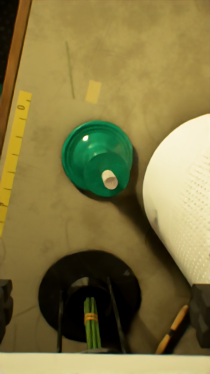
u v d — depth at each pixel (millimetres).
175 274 513
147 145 453
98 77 422
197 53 428
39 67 411
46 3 393
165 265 507
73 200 462
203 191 269
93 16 402
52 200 458
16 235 466
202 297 113
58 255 482
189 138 365
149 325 533
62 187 455
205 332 111
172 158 368
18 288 488
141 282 510
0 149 432
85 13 400
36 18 396
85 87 423
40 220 464
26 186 449
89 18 402
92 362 72
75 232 475
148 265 503
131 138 448
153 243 494
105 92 428
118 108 435
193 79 437
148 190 419
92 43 410
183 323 540
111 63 419
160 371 70
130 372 69
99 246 485
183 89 439
